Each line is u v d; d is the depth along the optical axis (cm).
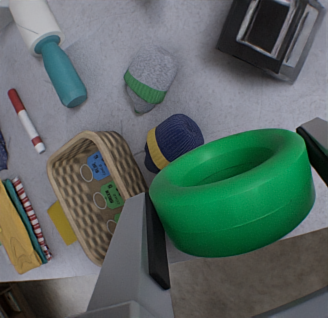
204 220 7.2
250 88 28.6
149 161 33.3
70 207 42.5
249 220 6.9
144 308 6.2
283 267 123.6
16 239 56.9
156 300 7.0
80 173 44.8
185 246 8.0
